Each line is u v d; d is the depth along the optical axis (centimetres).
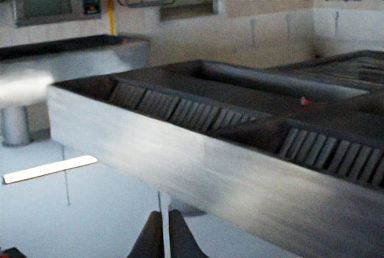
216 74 594.7
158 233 17.3
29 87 686.6
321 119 379.7
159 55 879.8
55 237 492.4
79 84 546.7
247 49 955.9
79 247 473.3
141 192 573.6
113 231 497.0
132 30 844.6
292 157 374.3
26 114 738.0
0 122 774.7
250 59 967.3
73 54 696.7
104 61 723.0
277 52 994.0
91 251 465.8
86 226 509.0
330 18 997.6
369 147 340.6
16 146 731.7
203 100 453.2
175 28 886.4
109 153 459.8
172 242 16.7
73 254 462.8
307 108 405.2
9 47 759.2
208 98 448.6
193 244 16.4
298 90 511.9
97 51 711.5
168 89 487.2
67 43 793.5
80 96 481.1
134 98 521.1
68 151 705.4
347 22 972.0
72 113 498.4
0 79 662.9
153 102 498.2
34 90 691.9
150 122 405.5
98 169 641.1
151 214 18.4
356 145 346.7
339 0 976.1
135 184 594.1
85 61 709.0
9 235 500.8
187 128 376.2
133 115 421.4
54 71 693.7
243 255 446.5
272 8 973.3
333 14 985.8
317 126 367.8
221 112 436.8
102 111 456.5
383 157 333.9
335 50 1001.5
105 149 463.8
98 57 715.8
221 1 919.7
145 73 552.7
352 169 340.8
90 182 606.1
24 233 502.8
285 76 514.6
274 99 434.6
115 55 727.1
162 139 397.6
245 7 945.3
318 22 1019.2
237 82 572.1
